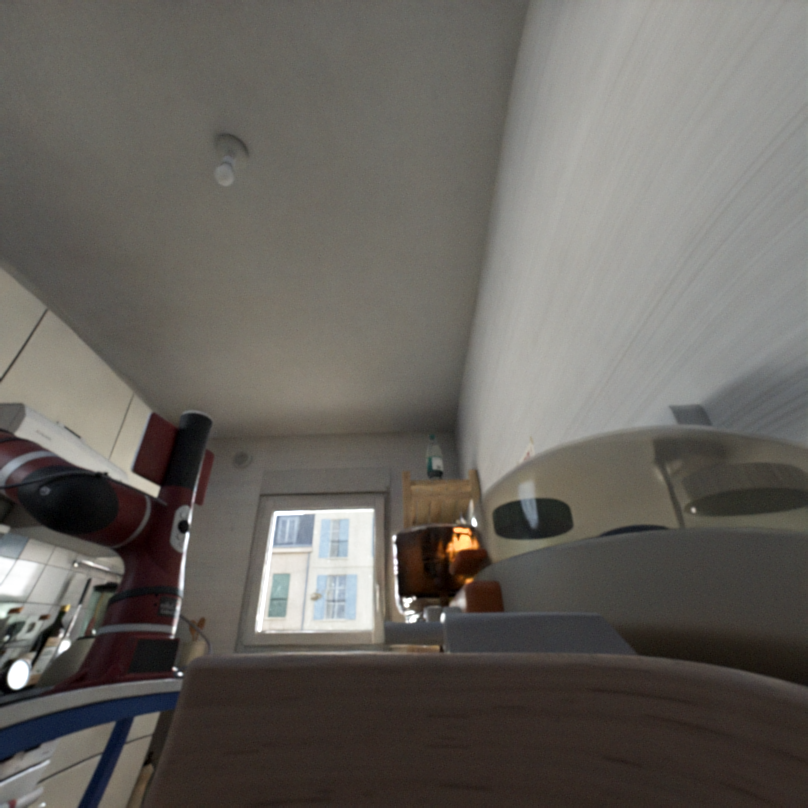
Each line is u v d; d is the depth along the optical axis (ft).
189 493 3.467
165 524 3.248
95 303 7.265
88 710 2.104
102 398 6.685
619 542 0.749
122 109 4.910
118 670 2.660
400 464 10.564
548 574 0.807
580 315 2.990
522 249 4.354
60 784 5.265
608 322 2.590
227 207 5.791
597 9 2.883
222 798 0.274
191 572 9.503
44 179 5.597
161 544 3.166
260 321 7.621
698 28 2.013
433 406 10.014
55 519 2.787
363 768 0.274
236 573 9.433
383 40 4.352
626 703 0.285
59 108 4.995
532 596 0.820
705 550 0.698
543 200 3.682
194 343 8.122
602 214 2.629
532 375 4.135
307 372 8.885
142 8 4.344
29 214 5.992
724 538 0.701
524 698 0.287
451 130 4.993
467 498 7.246
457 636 0.515
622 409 2.458
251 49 4.432
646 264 2.178
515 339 4.714
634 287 2.292
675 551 0.709
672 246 1.979
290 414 10.304
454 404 9.942
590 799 0.266
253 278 6.808
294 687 0.298
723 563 0.685
